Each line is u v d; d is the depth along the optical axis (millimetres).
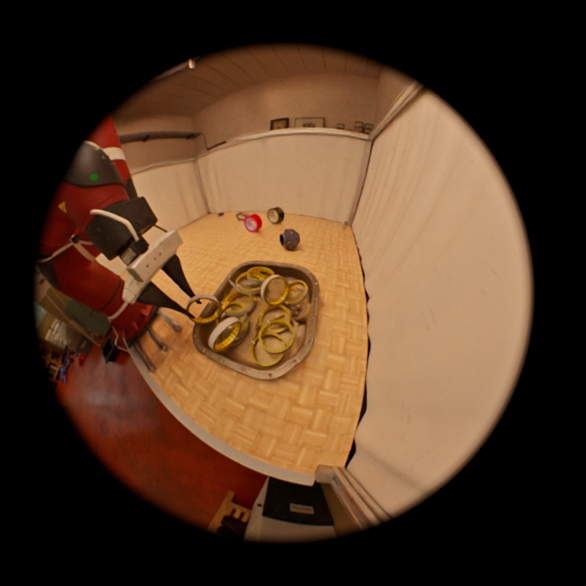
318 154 526
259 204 971
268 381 223
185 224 960
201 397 184
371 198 431
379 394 155
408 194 169
